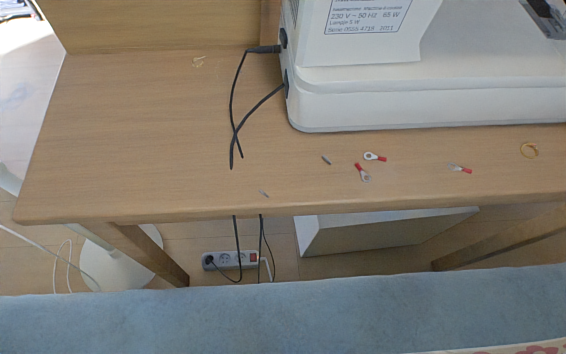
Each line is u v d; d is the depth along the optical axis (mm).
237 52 446
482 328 456
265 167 357
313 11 247
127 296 499
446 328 461
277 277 1019
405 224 818
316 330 460
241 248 1066
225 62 437
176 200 339
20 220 334
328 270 1027
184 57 443
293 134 377
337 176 350
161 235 1091
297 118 348
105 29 414
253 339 458
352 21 256
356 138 373
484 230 1080
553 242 1055
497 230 1079
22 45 1575
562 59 307
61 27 408
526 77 295
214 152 367
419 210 783
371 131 378
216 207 335
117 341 457
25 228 1110
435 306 474
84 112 399
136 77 426
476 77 294
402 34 270
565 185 341
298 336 458
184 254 1059
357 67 301
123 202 339
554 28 330
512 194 340
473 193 338
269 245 1069
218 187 346
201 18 403
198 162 361
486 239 780
